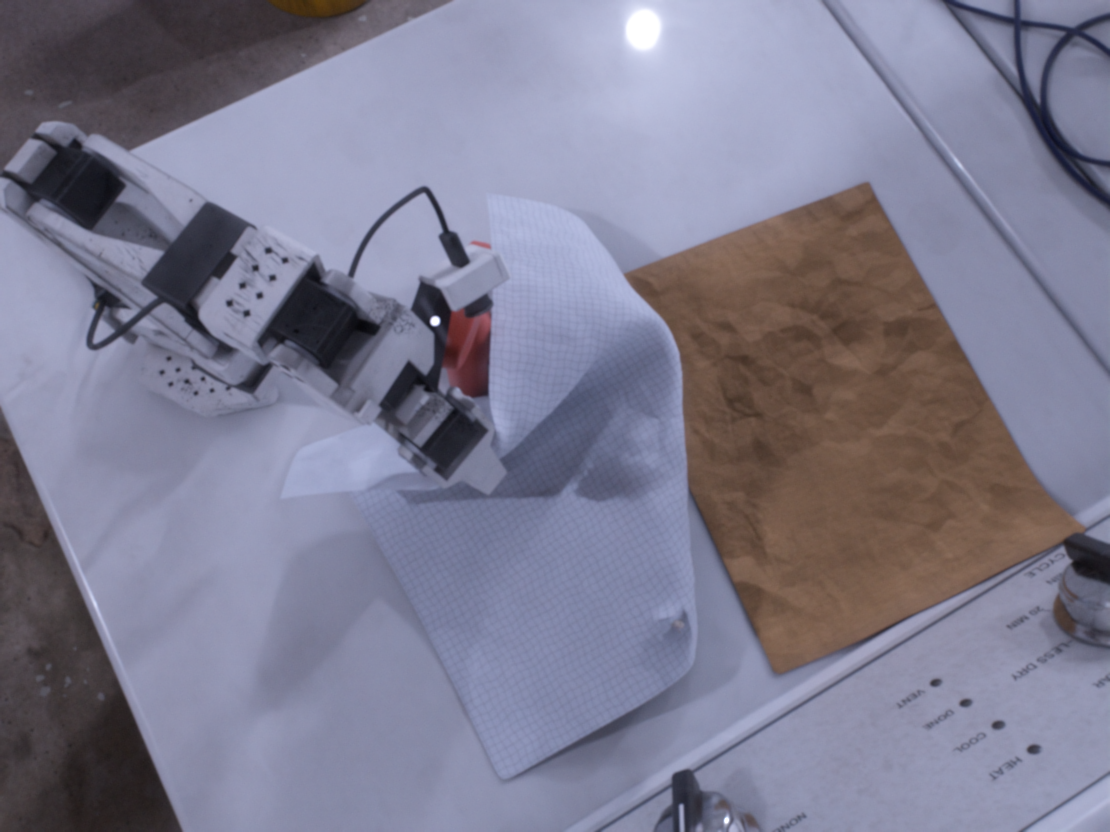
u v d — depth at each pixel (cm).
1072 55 76.9
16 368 69.9
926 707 56.1
